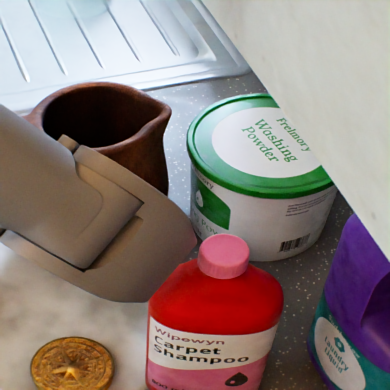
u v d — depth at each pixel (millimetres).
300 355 838
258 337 690
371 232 278
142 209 566
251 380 758
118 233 580
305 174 831
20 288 875
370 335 706
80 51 1147
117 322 853
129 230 575
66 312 859
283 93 312
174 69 1120
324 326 772
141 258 582
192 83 1106
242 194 826
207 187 851
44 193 509
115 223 550
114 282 576
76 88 833
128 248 571
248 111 888
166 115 804
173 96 1088
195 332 679
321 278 904
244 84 1110
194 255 917
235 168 832
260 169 832
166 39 1170
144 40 1170
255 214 846
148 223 573
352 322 716
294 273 907
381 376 718
